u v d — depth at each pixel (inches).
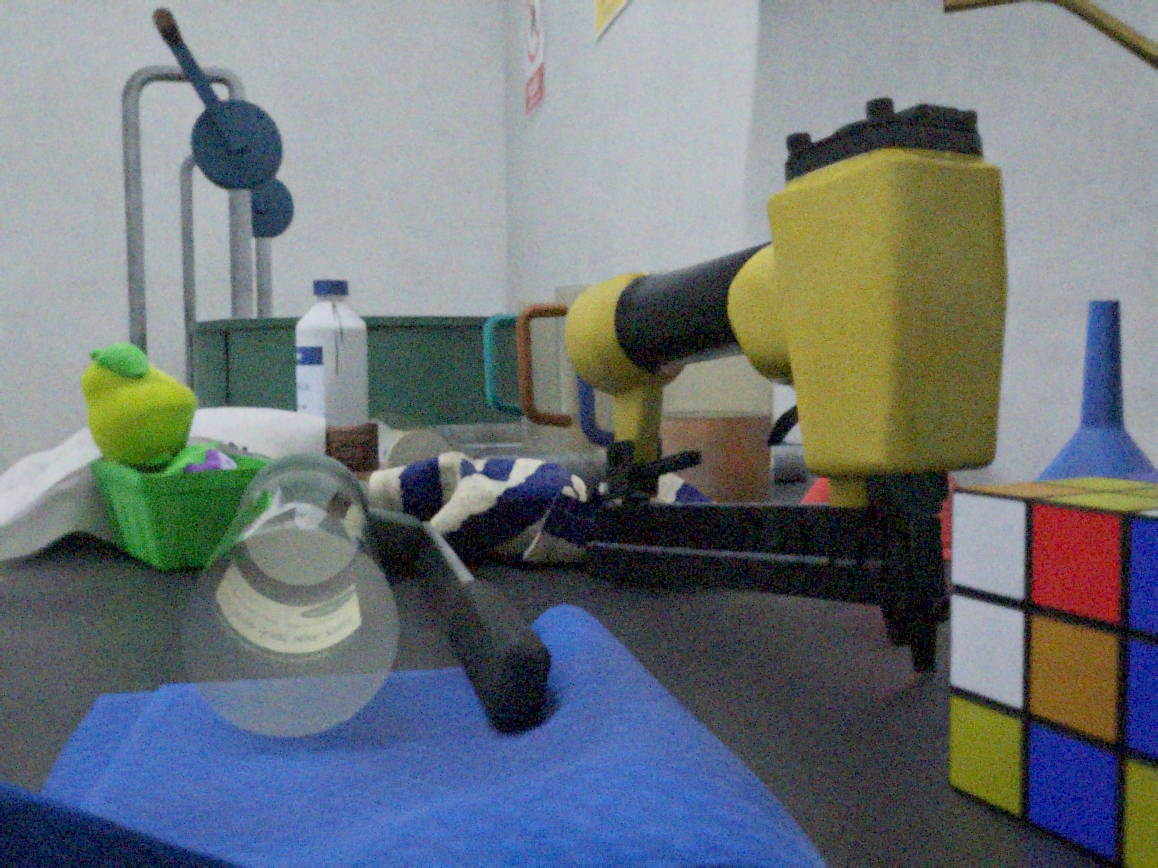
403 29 106.08
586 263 76.85
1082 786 9.16
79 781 10.58
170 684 13.71
